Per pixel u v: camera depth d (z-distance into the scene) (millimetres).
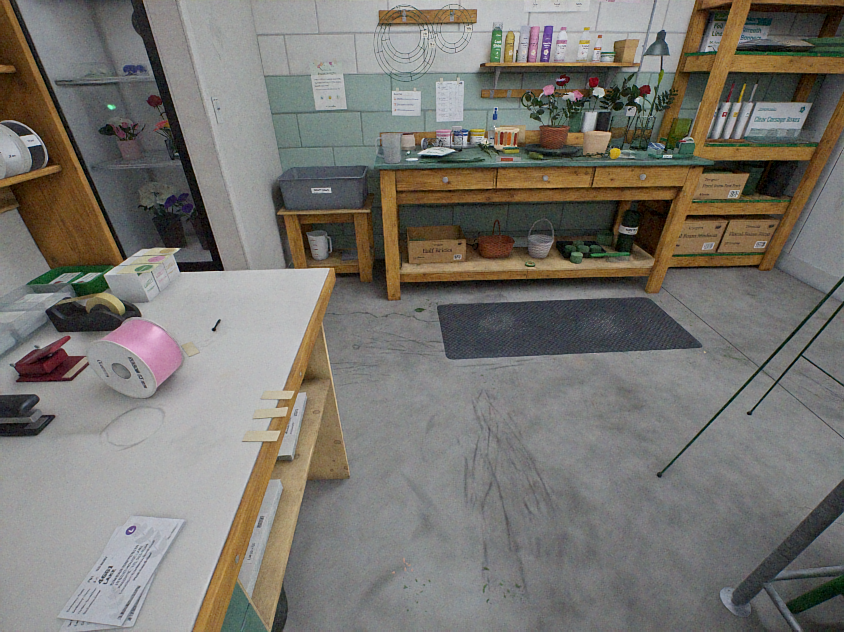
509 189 2311
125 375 596
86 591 375
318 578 1179
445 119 2691
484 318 2431
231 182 1978
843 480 796
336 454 1397
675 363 2043
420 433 1664
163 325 800
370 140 2754
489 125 2729
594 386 1901
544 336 2255
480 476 1480
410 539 1279
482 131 2592
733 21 2112
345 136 2733
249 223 2231
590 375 1971
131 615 359
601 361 2066
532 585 1155
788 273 2945
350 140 2749
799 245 2861
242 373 666
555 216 3111
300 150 2772
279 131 2699
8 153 712
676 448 1575
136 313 813
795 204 2710
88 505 457
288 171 2710
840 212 2566
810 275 2775
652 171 2240
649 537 1270
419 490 1432
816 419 1691
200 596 375
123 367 601
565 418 1725
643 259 2719
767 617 1067
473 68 2536
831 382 1895
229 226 2049
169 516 446
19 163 740
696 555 1217
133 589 376
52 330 788
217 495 469
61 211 889
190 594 377
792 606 1067
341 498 1408
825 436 1609
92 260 958
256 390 629
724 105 2475
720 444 1587
